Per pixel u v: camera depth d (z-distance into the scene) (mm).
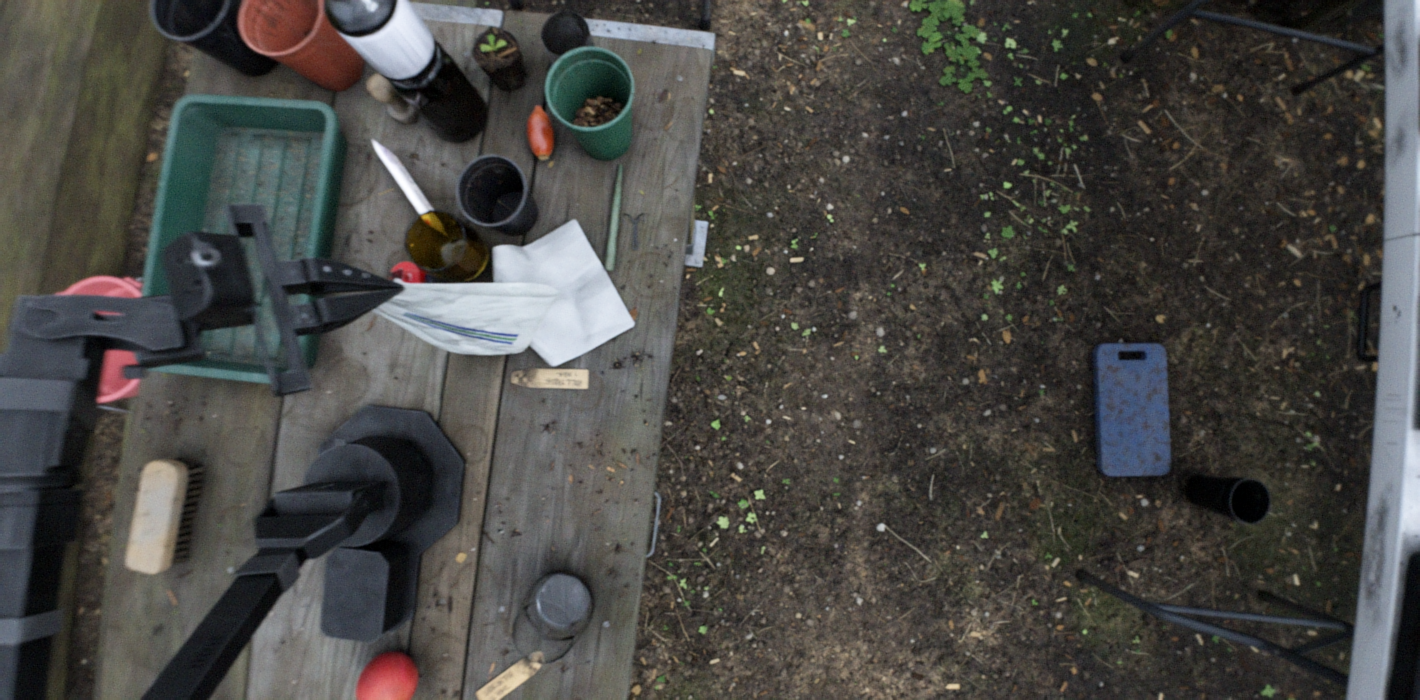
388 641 653
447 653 654
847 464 1459
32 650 267
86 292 1197
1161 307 1476
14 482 268
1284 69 1502
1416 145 743
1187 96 1497
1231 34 1505
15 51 1135
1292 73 1501
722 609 1448
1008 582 1450
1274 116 1496
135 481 661
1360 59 1313
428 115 600
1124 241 1481
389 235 672
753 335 1473
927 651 1444
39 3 1163
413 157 675
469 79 680
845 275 1478
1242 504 1373
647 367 666
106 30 1324
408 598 647
